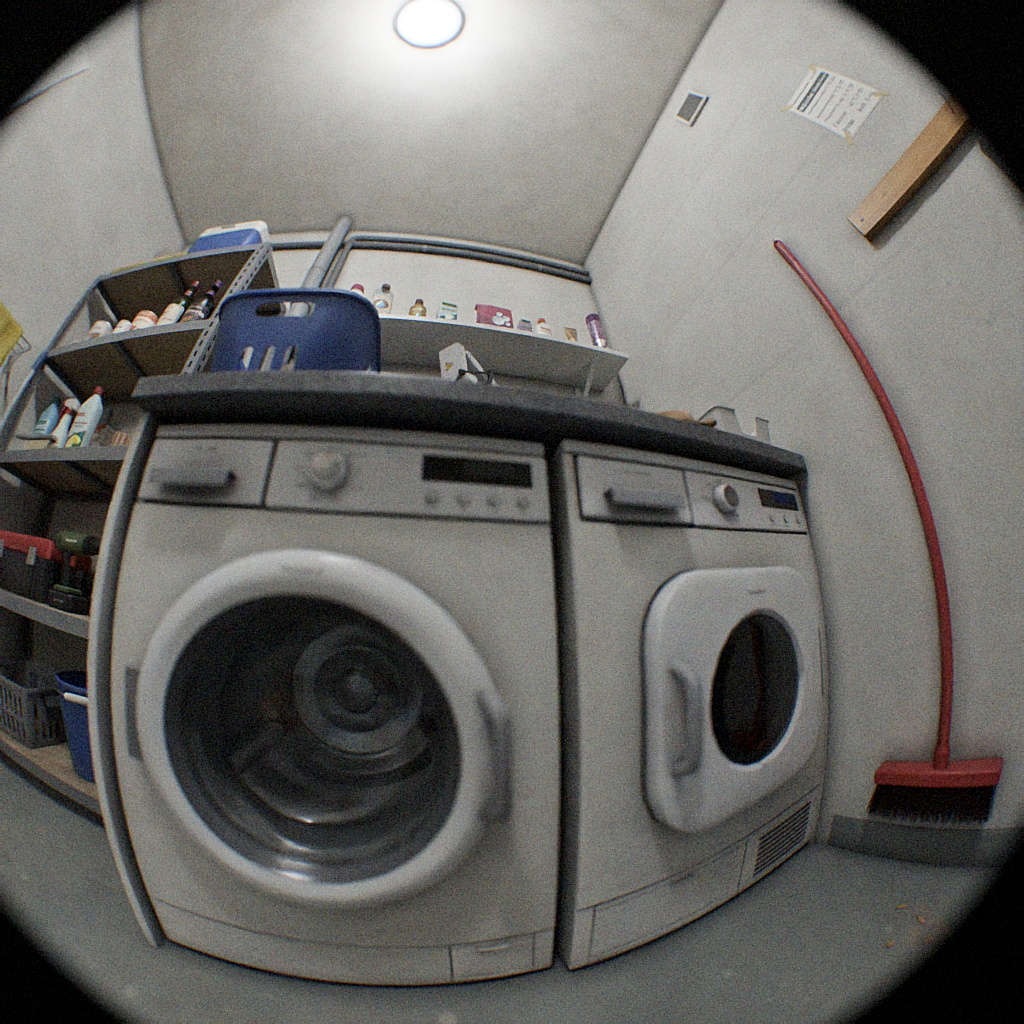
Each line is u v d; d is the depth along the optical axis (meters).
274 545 0.387
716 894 0.303
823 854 0.296
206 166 0.850
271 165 0.984
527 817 0.340
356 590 0.351
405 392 0.426
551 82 0.747
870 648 0.407
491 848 0.318
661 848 0.329
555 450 0.525
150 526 0.349
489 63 0.670
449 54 0.620
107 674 0.274
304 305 1.123
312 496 0.413
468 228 1.517
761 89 0.338
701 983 0.140
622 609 0.435
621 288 1.360
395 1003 0.166
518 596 0.433
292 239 1.365
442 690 0.342
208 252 0.821
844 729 0.411
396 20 0.425
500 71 0.707
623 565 0.456
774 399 0.683
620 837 0.329
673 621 0.400
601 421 0.482
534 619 0.428
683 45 0.431
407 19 0.416
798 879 0.269
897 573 0.375
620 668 0.409
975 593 0.205
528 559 0.452
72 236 0.468
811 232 0.456
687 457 0.575
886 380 0.383
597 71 0.664
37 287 0.416
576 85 0.747
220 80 0.451
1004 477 0.155
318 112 0.791
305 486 0.415
